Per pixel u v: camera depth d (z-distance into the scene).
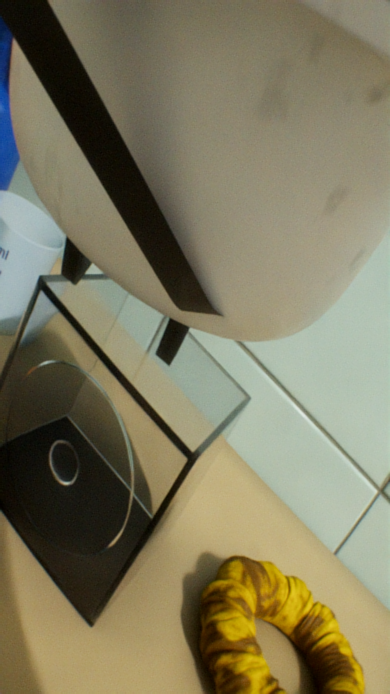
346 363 0.336
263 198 0.057
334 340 0.337
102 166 0.054
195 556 0.242
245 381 0.363
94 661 0.156
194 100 0.051
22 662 0.136
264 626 0.233
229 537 0.275
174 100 0.051
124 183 0.055
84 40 0.053
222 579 0.219
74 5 0.051
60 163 0.066
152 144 0.056
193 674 0.181
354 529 0.344
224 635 0.183
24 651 0.140
